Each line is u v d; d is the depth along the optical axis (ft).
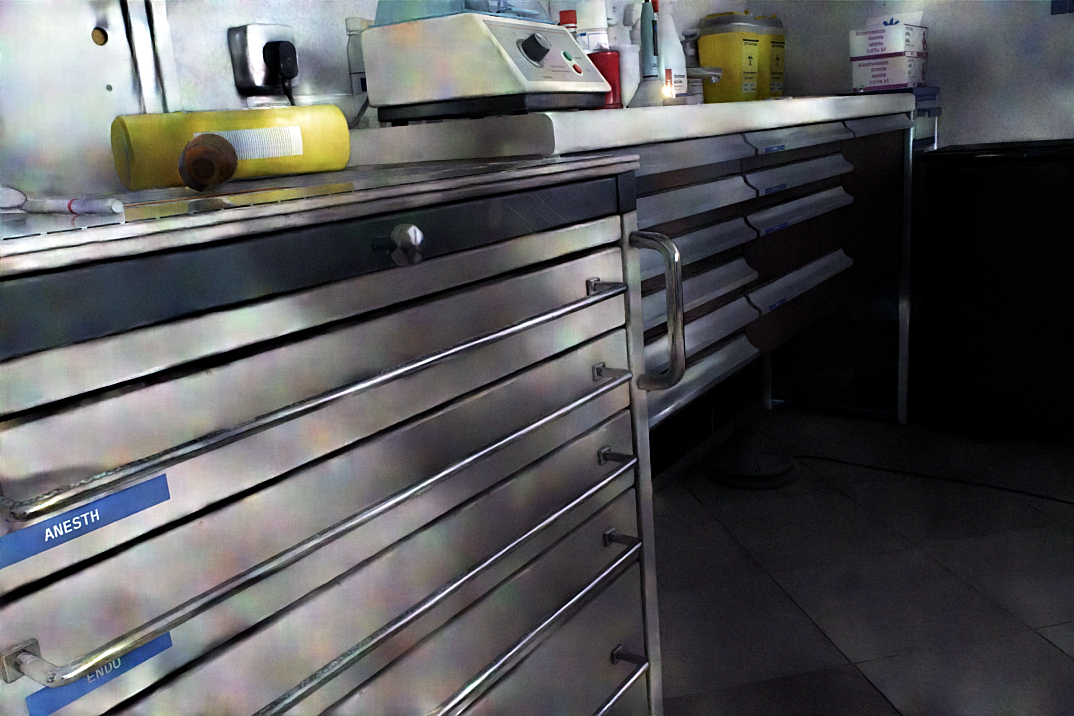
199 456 1.336
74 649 1.199
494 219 1.865
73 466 1.181
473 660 1.923
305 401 1.365
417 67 3.388
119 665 1.253
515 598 2.035
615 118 3.324
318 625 1.553
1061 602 4.820
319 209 1.475
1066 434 6.929
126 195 2.243
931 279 7.179
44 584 1.172
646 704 2.620
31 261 1.104
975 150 6.794
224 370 1.361
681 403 3.932
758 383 8.247
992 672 4.284
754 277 4.520
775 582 5.276
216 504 1.394
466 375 1.836
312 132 2.628
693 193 4.019
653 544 2.570
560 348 2.115
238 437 1.263
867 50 7.101
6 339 1.095
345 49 4.516
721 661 4.546
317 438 1.522
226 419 1.370
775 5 8.397
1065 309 6.702
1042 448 6.909
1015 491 6.180
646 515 2.521
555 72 3.484
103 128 3.531
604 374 2.233
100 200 1.440
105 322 1.196
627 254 2.332
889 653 4.498
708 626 4.868
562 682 2.228
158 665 1.304
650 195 3.740
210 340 1.338
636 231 2.331
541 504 2.095
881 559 5.430
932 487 6.377
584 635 2.300
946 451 7.004
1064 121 7.341
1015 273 6.828
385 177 2.036
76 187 3.460
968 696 4.127
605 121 3.266
